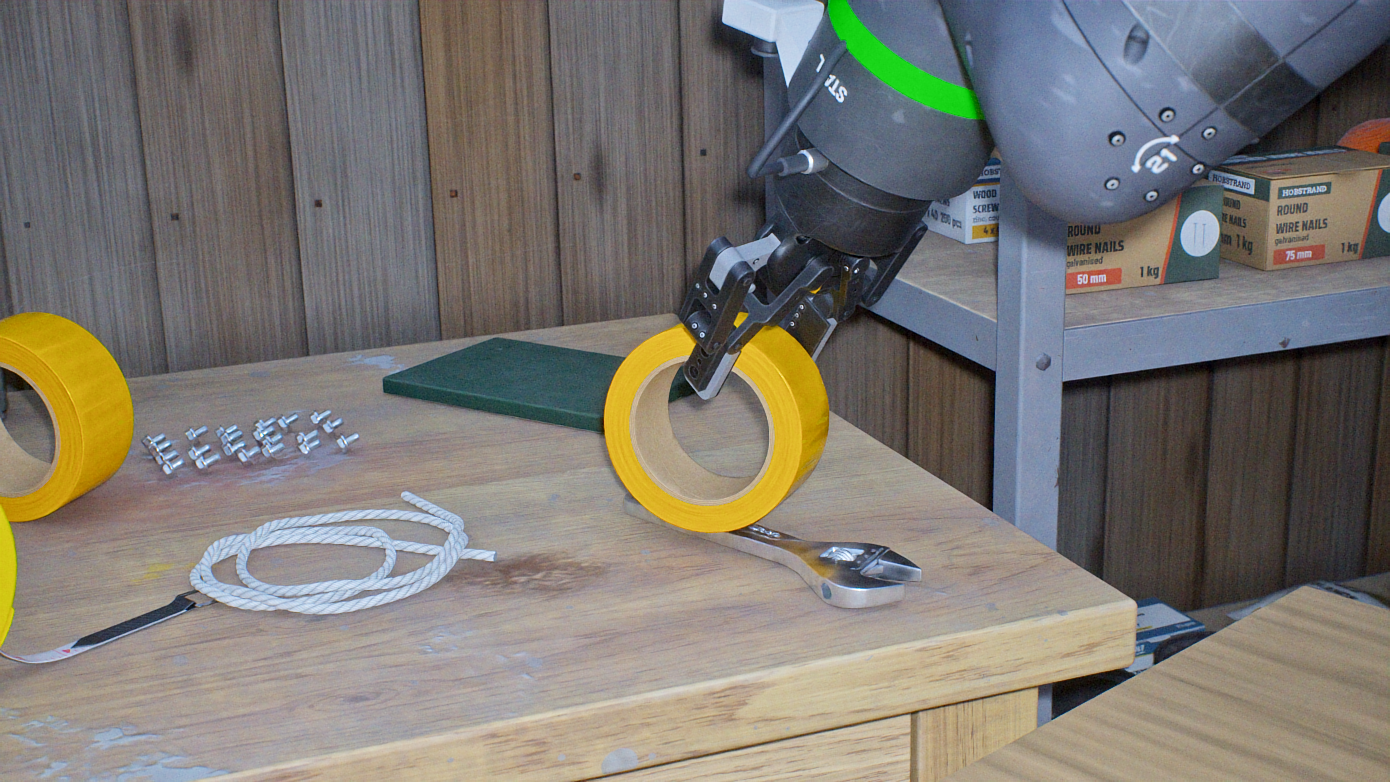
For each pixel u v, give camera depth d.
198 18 1.329
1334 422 1.812
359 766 0.780
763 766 0.906
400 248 1.429
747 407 1.236
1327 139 1.718
